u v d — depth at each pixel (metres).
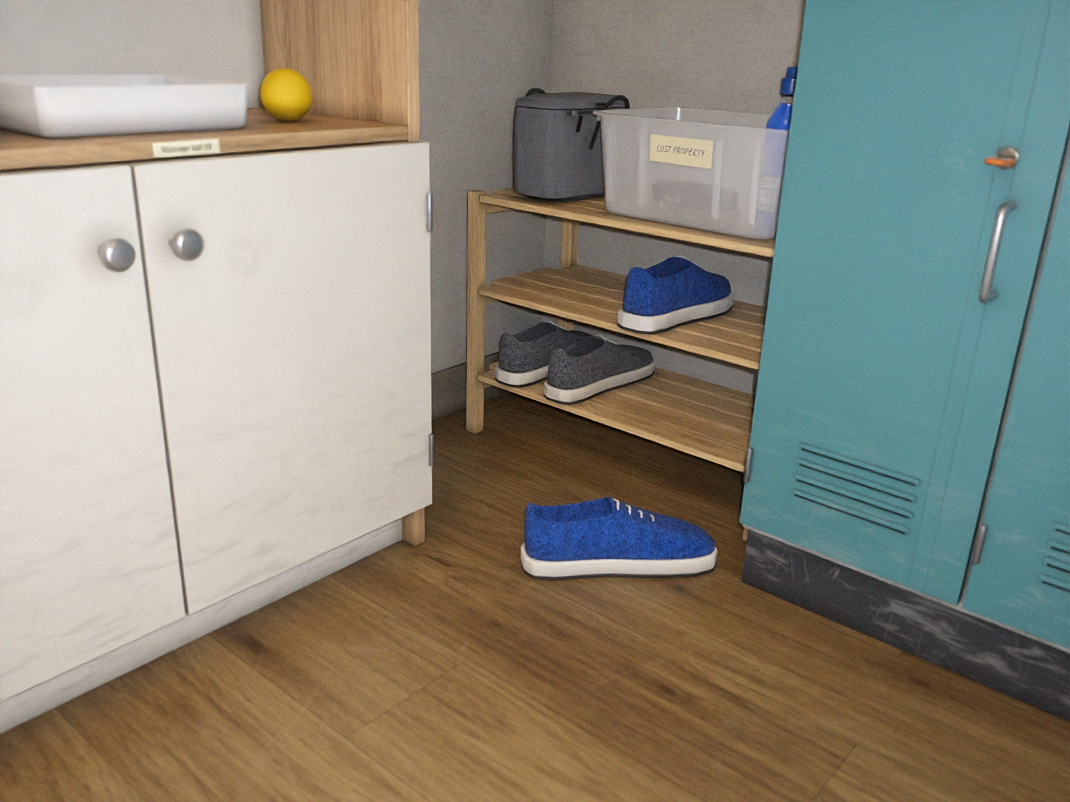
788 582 1.302
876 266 1.069
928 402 1.070
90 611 1.005
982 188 0.975
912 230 1.032
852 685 1.145
